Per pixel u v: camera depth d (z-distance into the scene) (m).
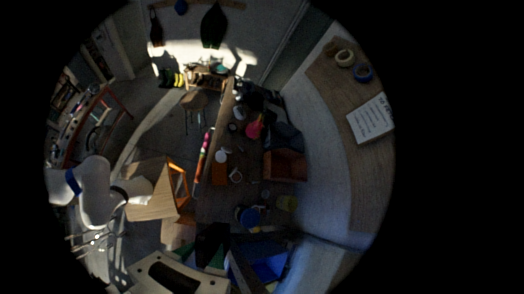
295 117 0.592
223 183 0.391
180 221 0.719
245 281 0.096
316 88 0.361
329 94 0.277
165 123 1.378
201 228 1.020
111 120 0.894
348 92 0.163
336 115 0.254
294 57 0.575
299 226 0.348
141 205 0.427
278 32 0.587
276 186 0.466
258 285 0.081
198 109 0.828
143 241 0.779
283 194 0.458
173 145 1.295
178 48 1.046
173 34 0.783
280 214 0.418
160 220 0.950
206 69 1.345
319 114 0.375
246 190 0.433
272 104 0.653
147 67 1.852
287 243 0.293
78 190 0.087
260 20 0.506
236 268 0.145
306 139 0.473
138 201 0.364
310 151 0.431
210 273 0.067
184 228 0.648
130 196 0.290
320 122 0.370
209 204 0.385
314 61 0.317
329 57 0.194
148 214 0.421
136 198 0.338
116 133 1.150
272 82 1.075
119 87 1.465
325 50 0.174
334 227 0.170
